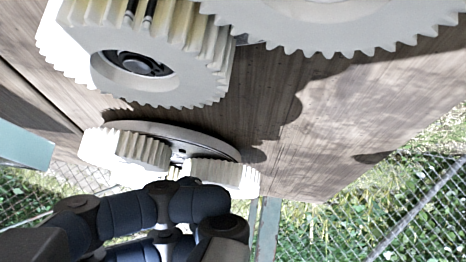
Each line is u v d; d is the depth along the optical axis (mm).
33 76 195
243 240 157
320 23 72
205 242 150
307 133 208
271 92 168
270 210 2255
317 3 73
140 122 215
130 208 164
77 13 85
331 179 291
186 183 206
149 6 84
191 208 169
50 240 87
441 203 2503
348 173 269
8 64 193
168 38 87
